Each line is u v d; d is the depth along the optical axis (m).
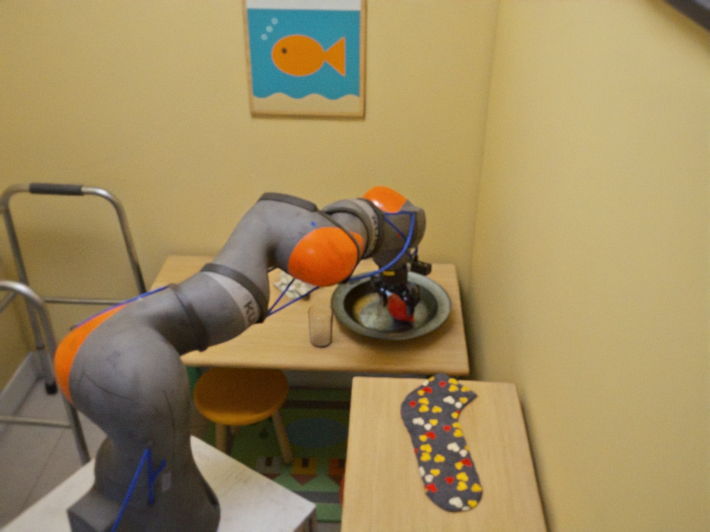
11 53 1.987
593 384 0.929
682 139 0.672
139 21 1.925
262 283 1.293
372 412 1.308
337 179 2.140
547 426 1.175
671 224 0.692
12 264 2.351
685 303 0.654
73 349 1.148
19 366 2.470
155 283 2.132
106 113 2.065
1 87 2.039
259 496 1.431
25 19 1.936
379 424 1.283
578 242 1.022
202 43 1.948
